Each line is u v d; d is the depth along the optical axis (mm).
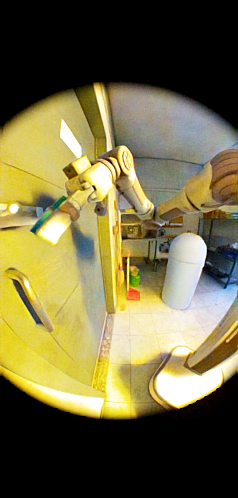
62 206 97
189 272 963
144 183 2202
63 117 211
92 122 432
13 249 161
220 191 129
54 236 103
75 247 457
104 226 852
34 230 118
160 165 2013
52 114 160
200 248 879
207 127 754
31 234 211
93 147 611
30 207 179
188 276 978
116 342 806
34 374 70
